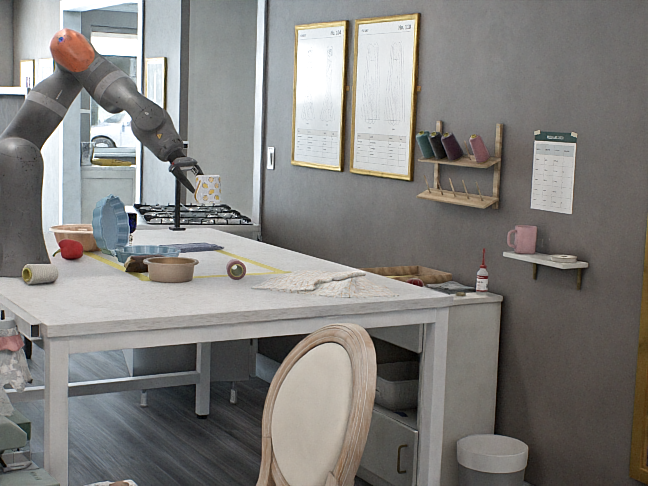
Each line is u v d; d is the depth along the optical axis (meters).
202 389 5.092
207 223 5.196
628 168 3.526
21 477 2.104
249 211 7.165
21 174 3.480
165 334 2.975
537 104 3.900
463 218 4.303
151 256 3.698
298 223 5.504
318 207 5.319
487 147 4.157
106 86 3.523
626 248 3.545
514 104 4.010
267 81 5.754
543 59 3.865
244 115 7.061
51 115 3.561
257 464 4.498
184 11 6.769
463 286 4.116
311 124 5.331
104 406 5.268
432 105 4.461
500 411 4.140
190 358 5.250
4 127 6.590
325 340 2.675
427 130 4.497
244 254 4.223
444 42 4.375
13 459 2.149
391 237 4.760
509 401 4.091
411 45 4.559
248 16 6.988
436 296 3.422
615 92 3.565
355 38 4.939
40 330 2.852
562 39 3.776
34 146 3.543
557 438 3.865
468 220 4.275
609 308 3.621
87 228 4.285
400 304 3.343
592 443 3.711
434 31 4.432
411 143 4.574
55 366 2.831
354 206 5.023
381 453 4.160
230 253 4.236
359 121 4.940
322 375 2.612
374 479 4.282
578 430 3.769
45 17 9.401
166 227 5.139
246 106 7.060
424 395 3.498
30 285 3.371
